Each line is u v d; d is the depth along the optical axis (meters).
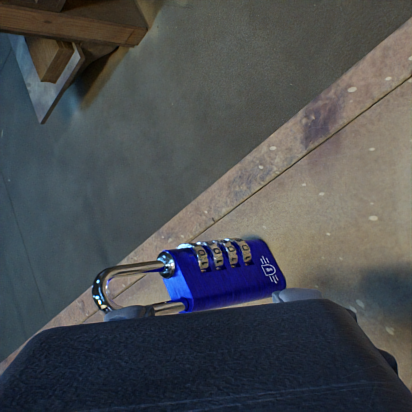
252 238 0.250
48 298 2.579
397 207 0.194
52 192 2.453
